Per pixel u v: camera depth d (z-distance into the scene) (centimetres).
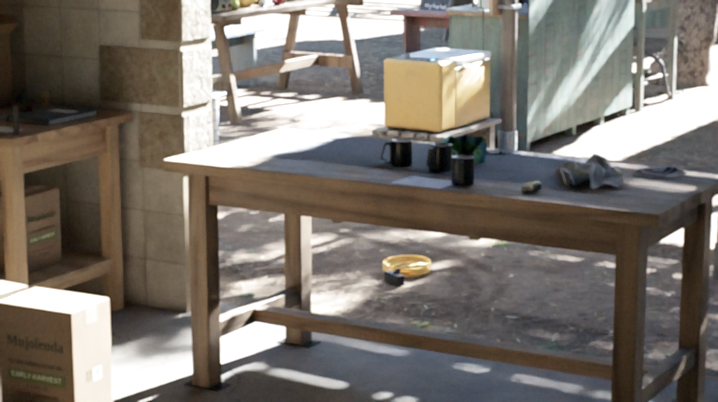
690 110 1196.7
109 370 413.6
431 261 758.0
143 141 668.5
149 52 659.4
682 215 526.5
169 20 651.8
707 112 1188.0
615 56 1138.1
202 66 664.8
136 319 664.2
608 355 616.2
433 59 940.6
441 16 1423.8
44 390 405.6
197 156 570.7
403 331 571.0
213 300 574.1
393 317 667.2
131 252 682.5
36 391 406.9
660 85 1321.9
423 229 525.3
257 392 574.7
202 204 565.0
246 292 705.6
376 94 1273.2
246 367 602.6
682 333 549.9
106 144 662.2
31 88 694.1
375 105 1219.4
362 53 1530.5
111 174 664.4
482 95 977.2
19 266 622.1
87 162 685.9
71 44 679.3
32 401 408.0
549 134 1053.7
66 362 400.9
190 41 657.1
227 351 621.8
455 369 599.9
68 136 641.5
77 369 401.6
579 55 1083.2
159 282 677.9
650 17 1654.2
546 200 498.4
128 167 675.5
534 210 498.7
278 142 597.7
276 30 1727.0
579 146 1050.9
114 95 671.9
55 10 680.4
